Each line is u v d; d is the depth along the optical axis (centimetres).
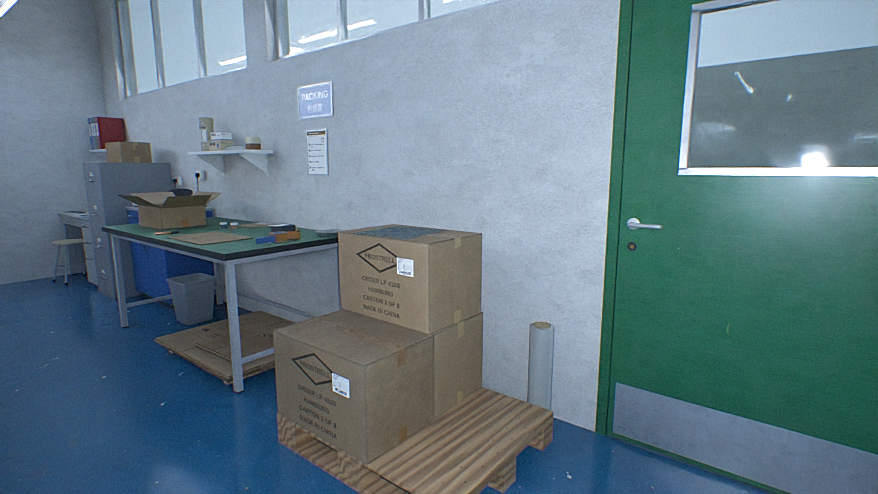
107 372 291.1
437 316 203.4
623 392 212.7
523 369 244.8
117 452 209.0
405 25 273.1
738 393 183.9
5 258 515.4
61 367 298.7
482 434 195.8
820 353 166.1
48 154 535.5
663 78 186.0
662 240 194.1
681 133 184.6
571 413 230.7
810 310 166.3
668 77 184.9
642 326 203.7
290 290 371.8
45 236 540.8
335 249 329.6
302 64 325.9
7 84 502.6
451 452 183.5
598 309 215.1
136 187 455.1
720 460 191.0
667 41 183.5
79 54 548.6
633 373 208.9
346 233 227.5
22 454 207.8
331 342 192.1
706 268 185.2
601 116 203.0
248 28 361.1
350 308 232.9
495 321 252.0
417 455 181.6
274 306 373.1
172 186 483.5
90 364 303.1
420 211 275.3
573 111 210.5
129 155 452.7
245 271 412.3
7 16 497.3
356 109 297.9
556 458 203.6
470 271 219.2
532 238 231.6
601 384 218.3
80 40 548.0
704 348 189.4
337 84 306.1
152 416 239.3
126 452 209.0
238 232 323.5
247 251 253.1
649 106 190.6
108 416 239.4
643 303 202.2
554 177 220.2
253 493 182.4
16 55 505.9
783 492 178.7
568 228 219.2
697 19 175.9
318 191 333.1
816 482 171.7
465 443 189.4
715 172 178.7
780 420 176.3
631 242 201.9
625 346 209.5
